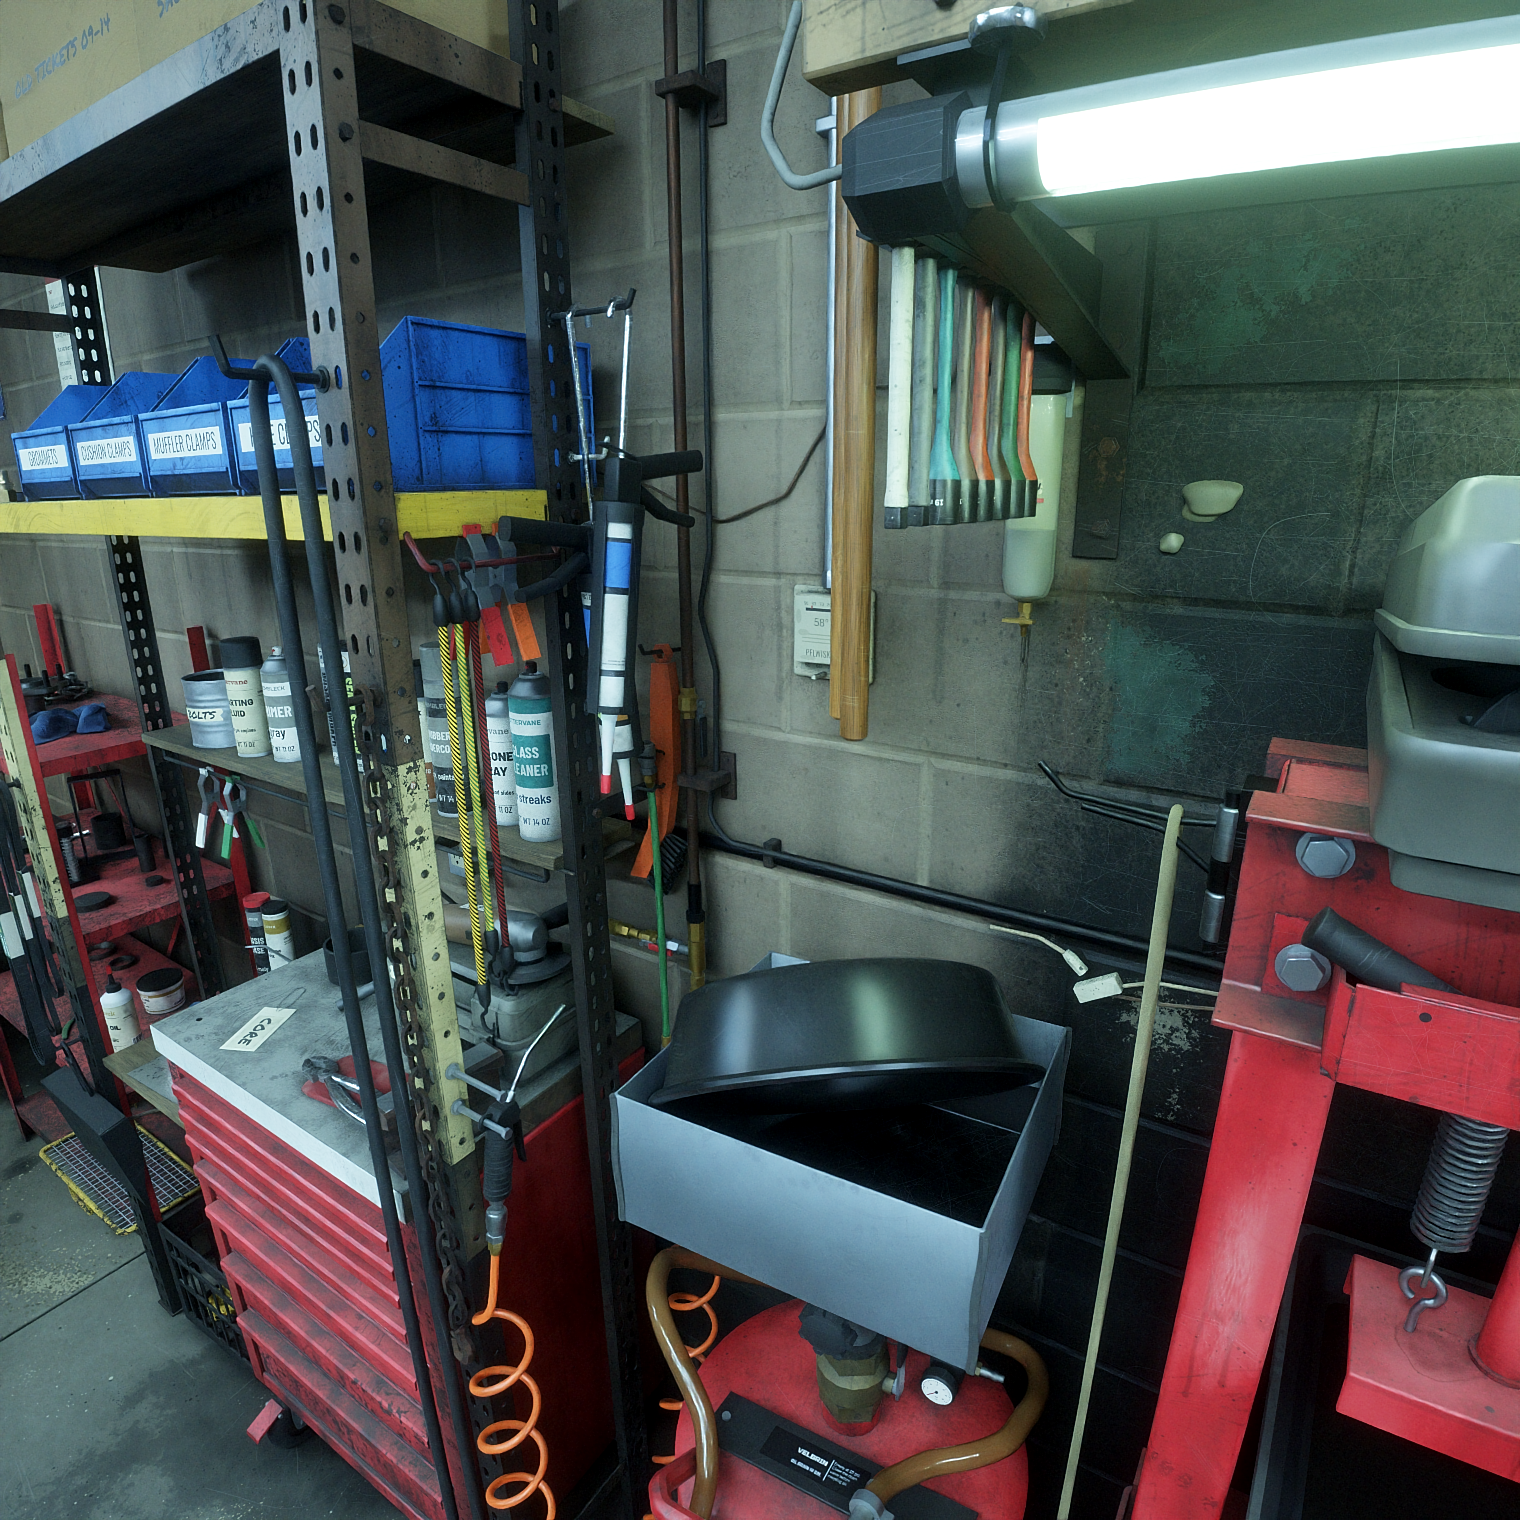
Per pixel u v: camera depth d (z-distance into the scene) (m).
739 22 0.994
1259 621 0.871
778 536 1.138
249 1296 1.597
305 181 0.785
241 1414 1.767
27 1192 2.332
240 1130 1.343
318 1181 1.245
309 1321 1.445
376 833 0.935
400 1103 0.992
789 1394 1.026
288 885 2.071
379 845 0.981
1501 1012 0.463
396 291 1.396
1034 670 1.006
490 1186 1.061
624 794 1.178
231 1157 1.377
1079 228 0.867
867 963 0.770
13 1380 1.807
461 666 0.950
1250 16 0.539
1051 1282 1.199
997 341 0.754
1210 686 0.911
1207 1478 0.735
